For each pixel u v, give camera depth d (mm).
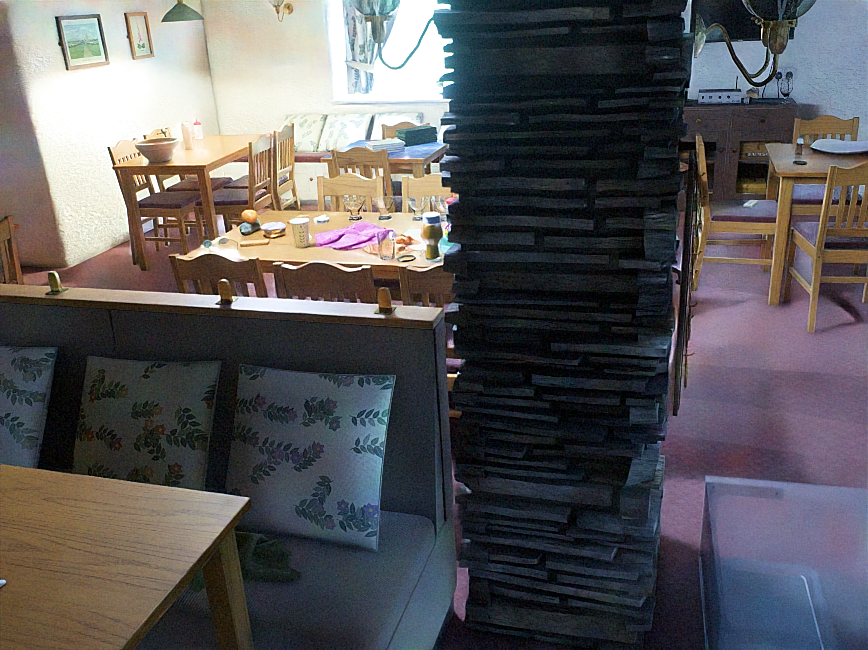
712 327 4202
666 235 1723
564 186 1736
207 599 1843
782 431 3211
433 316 1981
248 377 2095
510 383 1974
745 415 3344
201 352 2194
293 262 3189
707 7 5988
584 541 2060
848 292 4547
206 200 5370
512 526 2123
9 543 1573
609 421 1924
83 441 2182
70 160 5800
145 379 2160
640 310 1783
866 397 3427
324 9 6914
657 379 1884
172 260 2996
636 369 1854
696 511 2761
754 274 4906
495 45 1688
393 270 3077
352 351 2058
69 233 5836
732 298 4562
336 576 1878
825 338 3997
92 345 2297
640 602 2081
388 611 1790
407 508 2131
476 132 1745
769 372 3693
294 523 1978
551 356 1890
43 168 5585
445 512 2181
